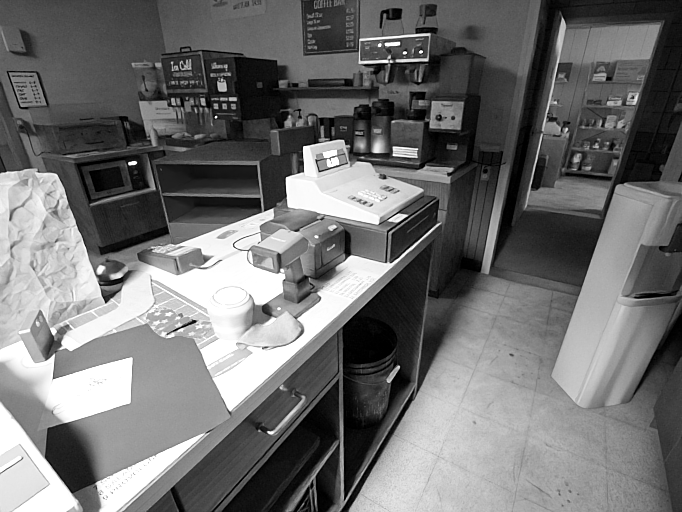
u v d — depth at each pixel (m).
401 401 1.572
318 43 2.925
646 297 1.401
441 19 2.400
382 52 2.132
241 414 0.561
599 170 6.260
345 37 2.788
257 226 1.274
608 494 1.306
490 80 2.390
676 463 1.211
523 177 3.700
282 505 0.849
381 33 2.640
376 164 2.477
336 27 2.795
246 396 0.566
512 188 4.488
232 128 3.346
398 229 0.982
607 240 1.455
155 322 0.738
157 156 3.441
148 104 3.500
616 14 3.466
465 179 2.432
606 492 1.313
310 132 1.426
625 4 3.403
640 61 5.242
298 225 0.916
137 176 3.417
